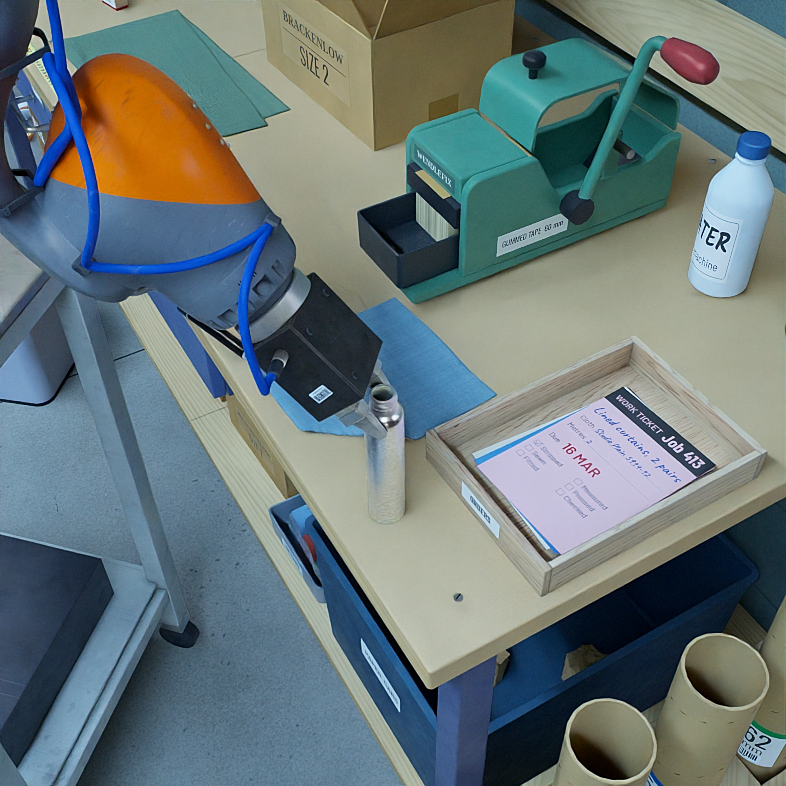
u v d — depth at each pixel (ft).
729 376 3.517
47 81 5.035
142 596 5.551
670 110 3.920
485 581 2.946
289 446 3.324
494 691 5.278
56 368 7.595
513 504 3.094
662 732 3.155
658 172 3.992
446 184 3.627
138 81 2.240
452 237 3.701
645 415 3.345
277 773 5.583
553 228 3.878
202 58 5.157
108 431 4.708
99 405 4.584
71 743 4.967
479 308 3.788
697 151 4.505
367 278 3.922
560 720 4.558
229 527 6.763
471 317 3.754
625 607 5.618
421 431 3.353
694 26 4.235
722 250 3.637
